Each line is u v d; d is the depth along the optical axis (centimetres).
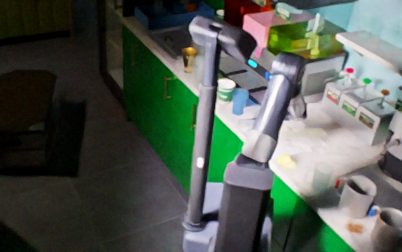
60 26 490.5
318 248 195.0
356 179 184.5
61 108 387.8
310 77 237.8
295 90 162.3
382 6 221.1
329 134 229.3
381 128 219.1
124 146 352.5
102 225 286.5
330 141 224.4
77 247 271.2
